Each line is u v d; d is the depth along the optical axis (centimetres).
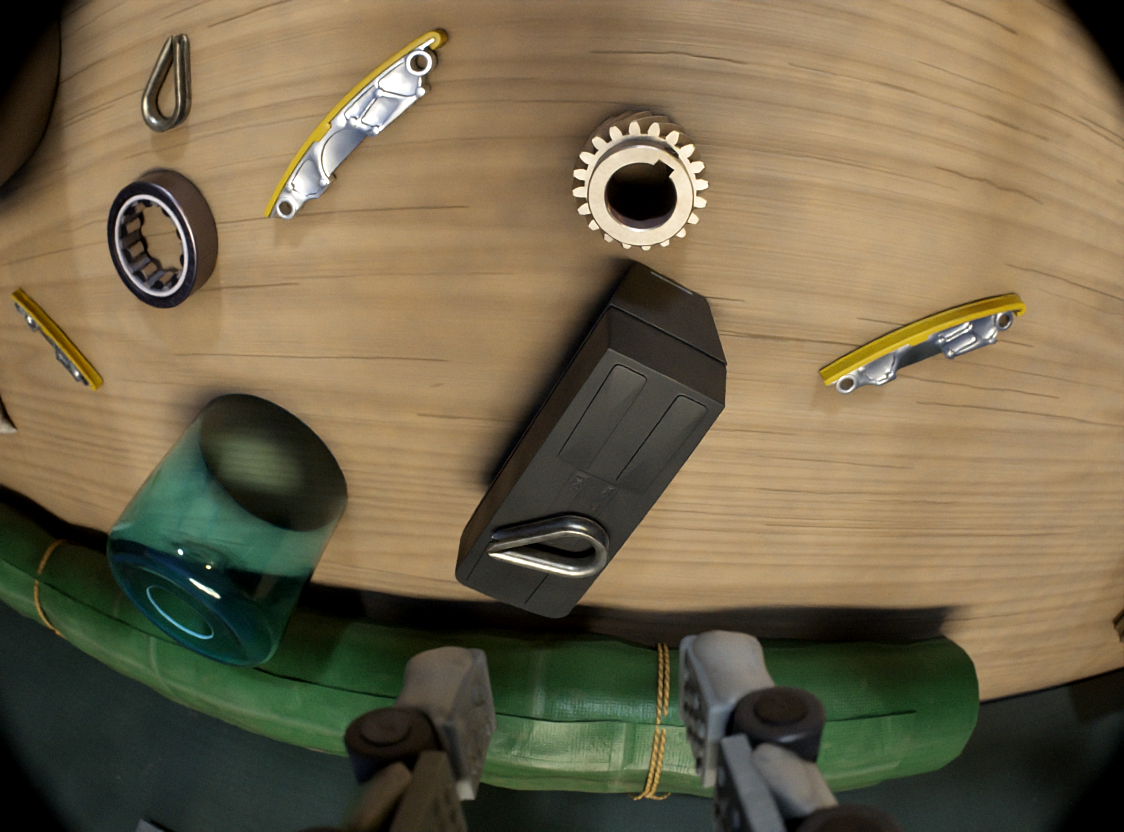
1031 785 35.0
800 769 5.7
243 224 24.0
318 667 34.8
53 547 41.8
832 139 19.0
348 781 42.0
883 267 21.8
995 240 19.8
